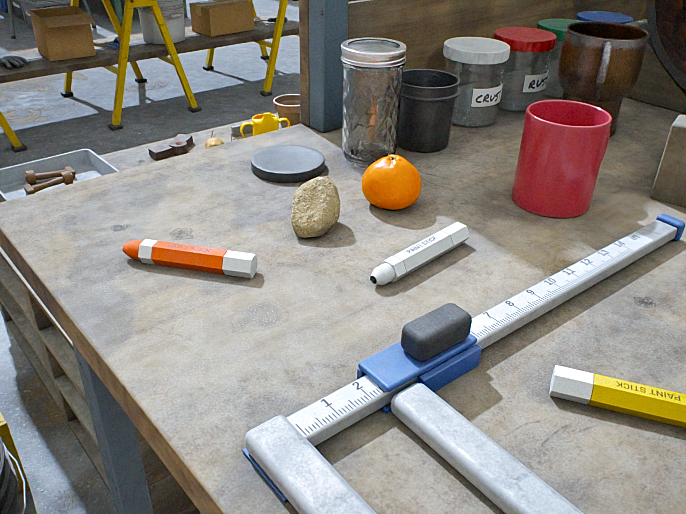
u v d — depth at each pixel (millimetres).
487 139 836
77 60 3115
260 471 375
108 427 774
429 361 429
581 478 378
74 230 613
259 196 682
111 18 3588
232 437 399
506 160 779
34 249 582
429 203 677
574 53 803
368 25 854
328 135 836
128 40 3045
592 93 796
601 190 713
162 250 553
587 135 607
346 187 706
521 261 582
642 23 967
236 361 459
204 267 548
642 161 785
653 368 462
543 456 392
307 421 389
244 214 647
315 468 358
